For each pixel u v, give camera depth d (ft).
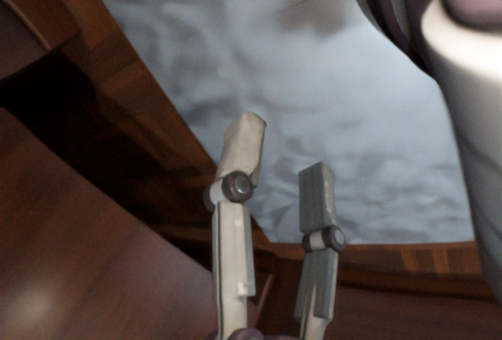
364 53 0.948
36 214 1.097
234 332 0.286
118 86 1.547
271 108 1.219
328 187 0.489
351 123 1.133
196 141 1.611
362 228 1.503
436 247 1.484
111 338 1.083
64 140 2.136
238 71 1.161
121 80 1.510
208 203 0.372
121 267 1.220
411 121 1.040
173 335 1.230
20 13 1.152
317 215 0.460
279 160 1.397
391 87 0.988
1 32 1.121
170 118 1.565
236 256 0.318
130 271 1.235
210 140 1.478
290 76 1.095
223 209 0.349
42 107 1.965
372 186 1.299
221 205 0.353
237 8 0.998
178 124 1.573
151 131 1.694
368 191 1.326
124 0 1.122
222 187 0.352
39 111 2.015
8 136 1.127
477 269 1.477
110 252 1.218
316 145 1.261
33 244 1.049
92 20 1.314
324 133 1.206
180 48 1.186
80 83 1.643
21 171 1.116
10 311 0.932
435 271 1.610
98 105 1.714
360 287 1.757
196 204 2.043
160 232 2.559
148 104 1.555
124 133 1.800
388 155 1.167
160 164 1.879
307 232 0.476
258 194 1.626
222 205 0.352
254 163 0.388
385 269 1.759
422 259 1.583
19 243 1.018
